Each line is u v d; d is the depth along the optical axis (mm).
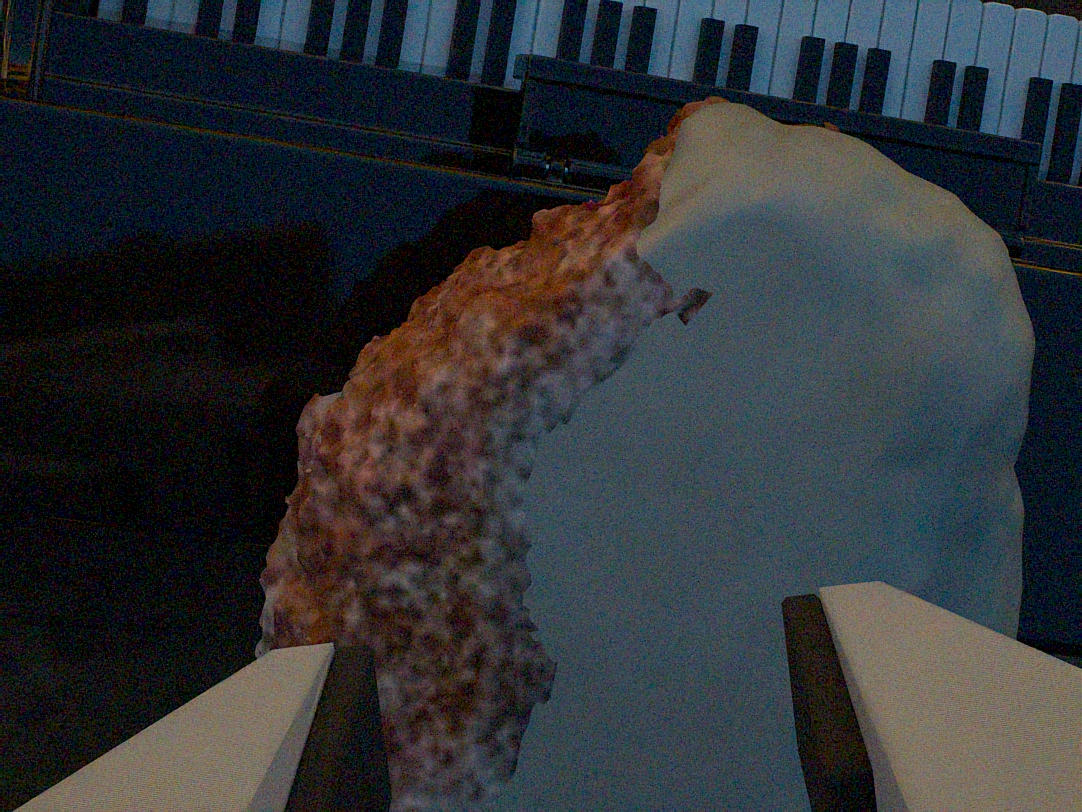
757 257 195
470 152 241
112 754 144
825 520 197
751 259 195
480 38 258
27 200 212
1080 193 255
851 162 198
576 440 198
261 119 237
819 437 196
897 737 127
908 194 198
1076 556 232
